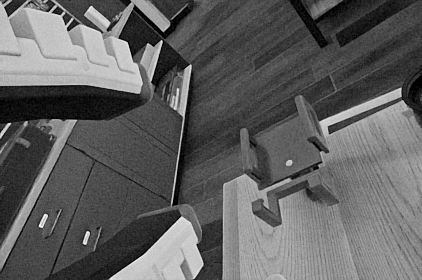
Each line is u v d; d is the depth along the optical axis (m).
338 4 1.666
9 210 1.169
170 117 2.247
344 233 0.300
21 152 1.312
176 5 4.365
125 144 1.771
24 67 0.059
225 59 2.717
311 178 0.240
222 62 2.725
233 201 0.432
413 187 0.280
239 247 0.379
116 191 1.571
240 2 3.243
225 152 1.947
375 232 0.281
